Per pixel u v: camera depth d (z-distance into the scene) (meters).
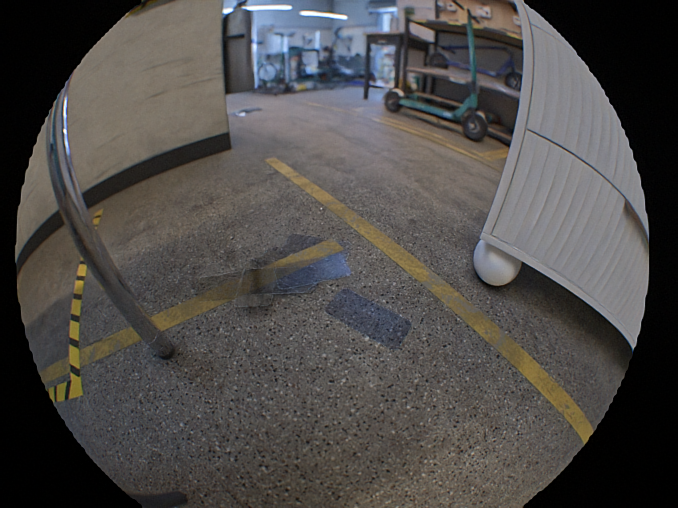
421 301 0.491
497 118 1.921
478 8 1.221
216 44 0.795
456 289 0.513
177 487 0.191
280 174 0.926
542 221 0.340
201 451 0.258
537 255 0.374
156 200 0.814
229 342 0.415
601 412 0.165
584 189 0.248
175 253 0.588
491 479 0.205
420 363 0.390
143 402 0.296
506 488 0.175
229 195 0.810
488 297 0.493
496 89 1.413
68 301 0.421
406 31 1.732
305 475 0.252
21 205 0.338
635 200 0.139
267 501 0.211
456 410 0.318
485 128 1.391
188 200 0.797
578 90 0.161
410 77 2.601
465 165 1.096
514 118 1.806
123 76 0.601
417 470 0.250
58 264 0.528
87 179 0.753
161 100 0.819
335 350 0.413
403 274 0.548
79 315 0.397
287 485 0.237
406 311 0.474
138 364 0.351
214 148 1.135
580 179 0.247
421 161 1.076
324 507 0.210
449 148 1.291
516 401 0.307
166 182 0.934
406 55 1.925
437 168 1.025
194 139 1.045
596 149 0.193
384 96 2.018
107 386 0.294
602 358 0.299
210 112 1.012
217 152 1.158
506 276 0.450
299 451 0.281
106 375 0.311
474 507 0.167
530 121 0.272
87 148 0.673
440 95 2.409
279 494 0.223
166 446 0.247
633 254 0.177
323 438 0.298
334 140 1.261
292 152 1.114
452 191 0.862
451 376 0.366
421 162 1.065
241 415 0.317
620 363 0.238
